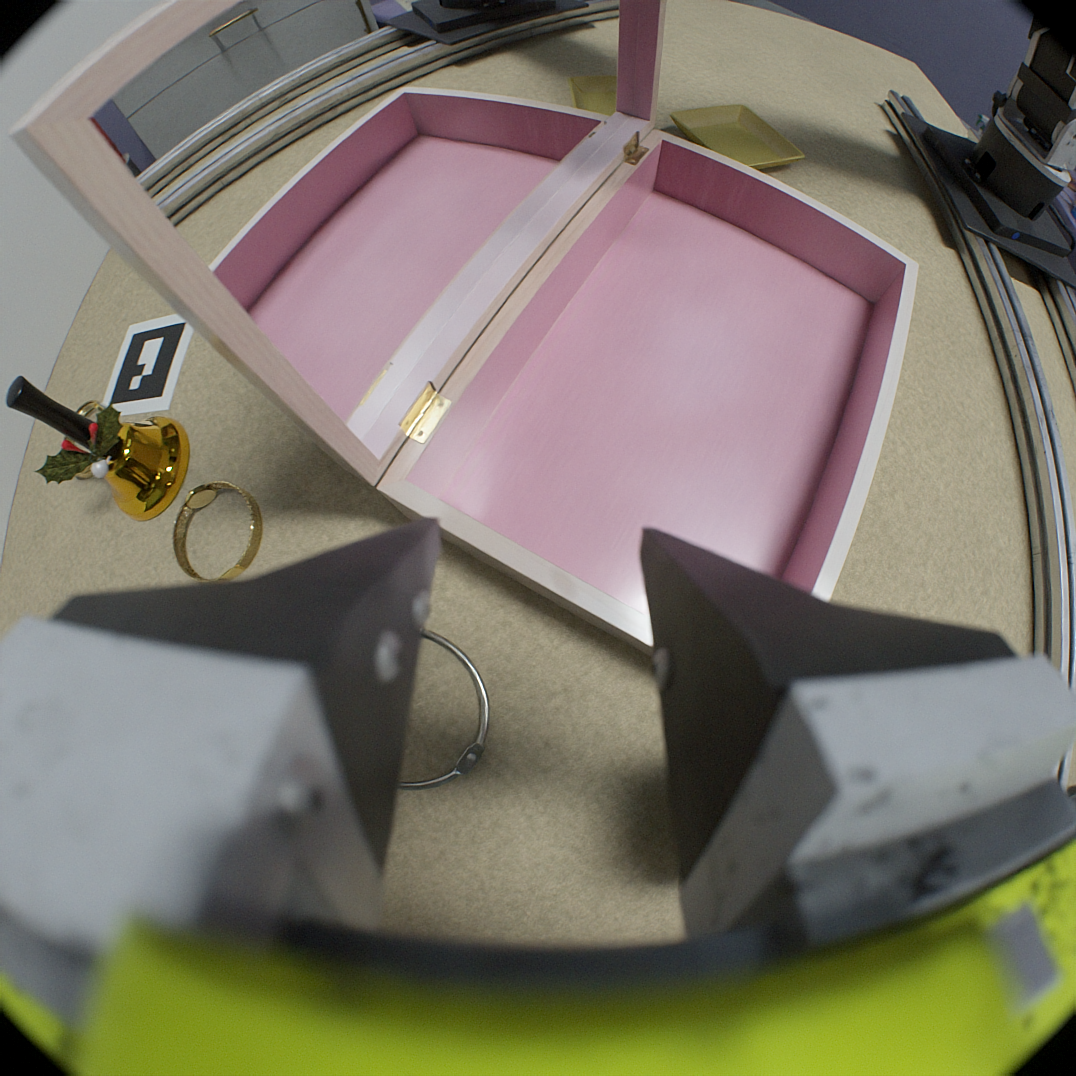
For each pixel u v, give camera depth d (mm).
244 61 71
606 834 241
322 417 168
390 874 238
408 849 242
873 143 351
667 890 232
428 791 249
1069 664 217
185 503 270
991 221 279
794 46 401
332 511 283
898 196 333
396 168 143
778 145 329
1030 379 258
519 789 248
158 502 279
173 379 309
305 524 282
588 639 264
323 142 111
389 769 62
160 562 280
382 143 130
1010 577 258
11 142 172
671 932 226
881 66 404
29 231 242
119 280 341
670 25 405
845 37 423
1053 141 181
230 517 284
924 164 333
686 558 77
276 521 283
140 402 307
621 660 261
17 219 222
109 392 312
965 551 264
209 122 77
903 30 1116
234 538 281
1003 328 278
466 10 112
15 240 230
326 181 122
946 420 284
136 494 270
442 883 237
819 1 1299
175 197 83
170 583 277
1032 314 305
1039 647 240
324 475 287
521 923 231
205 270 94
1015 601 255
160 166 74
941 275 312
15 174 196
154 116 63
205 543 282
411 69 116
